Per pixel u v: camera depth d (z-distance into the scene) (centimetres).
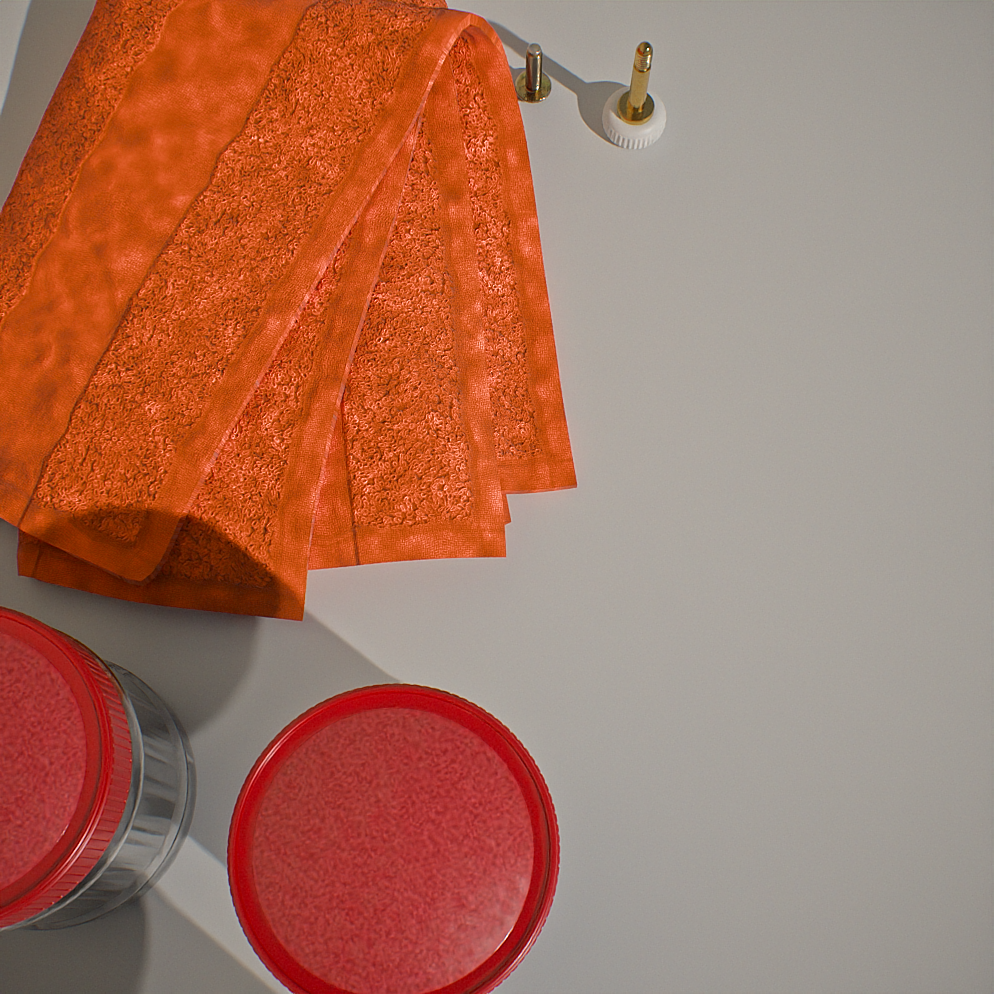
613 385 52.6
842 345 52.9
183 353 49.6
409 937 36.7
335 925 36.8
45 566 49.7
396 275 51.0
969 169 54.8
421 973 36.4
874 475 51.6
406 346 50.0
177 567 48.9
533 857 37.2
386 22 51.2
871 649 50.0
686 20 56.5
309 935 36.7
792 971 47.2
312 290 50.3
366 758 37.9
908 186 54.6
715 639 50.1
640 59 50.7
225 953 47.5
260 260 50.5
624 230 54.2
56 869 37.1
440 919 36.8
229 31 51.8
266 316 49.8
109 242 50.6
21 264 51.5
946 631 50.1
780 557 50.9
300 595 49.3
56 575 49.7
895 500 51.4
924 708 49.4
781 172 54.8
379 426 49.0
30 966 47.4
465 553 49.1
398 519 48.6
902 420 52.2
